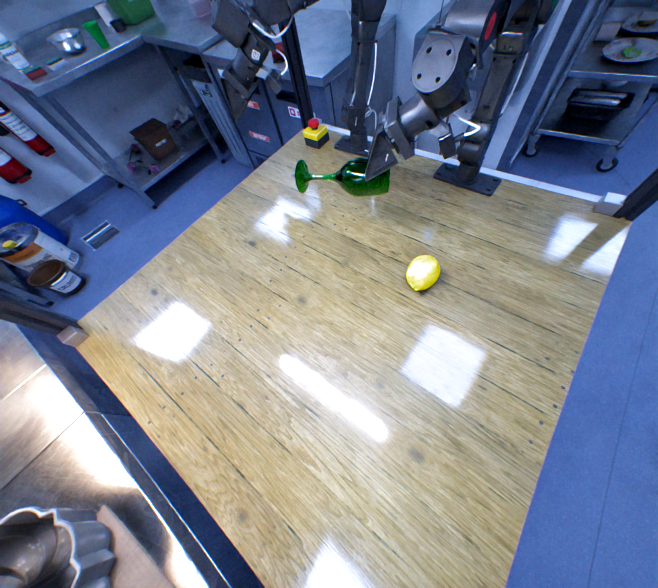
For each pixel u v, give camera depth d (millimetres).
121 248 2183
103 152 1942
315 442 540
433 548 443
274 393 599
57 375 653
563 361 553
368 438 531
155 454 626
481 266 685
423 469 495
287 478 516
